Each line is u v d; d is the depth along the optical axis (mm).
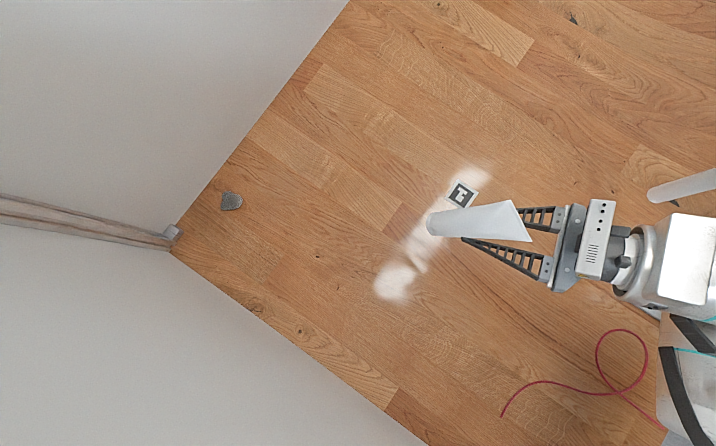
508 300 890
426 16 989
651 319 886
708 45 974
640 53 974
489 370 868
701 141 943
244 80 802
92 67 503
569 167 935
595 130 948
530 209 524
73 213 604
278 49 843
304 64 970
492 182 929
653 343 878
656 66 969
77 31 467
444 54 975
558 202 922
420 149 940
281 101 956
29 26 435
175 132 712
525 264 902
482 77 966
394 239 909
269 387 553
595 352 873
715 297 423
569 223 499
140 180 709
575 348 876
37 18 437
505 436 849
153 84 600
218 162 909
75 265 510
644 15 987
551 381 862
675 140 944
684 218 425
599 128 948
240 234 910
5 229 495
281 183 927
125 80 553
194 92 691
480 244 530
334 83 963
